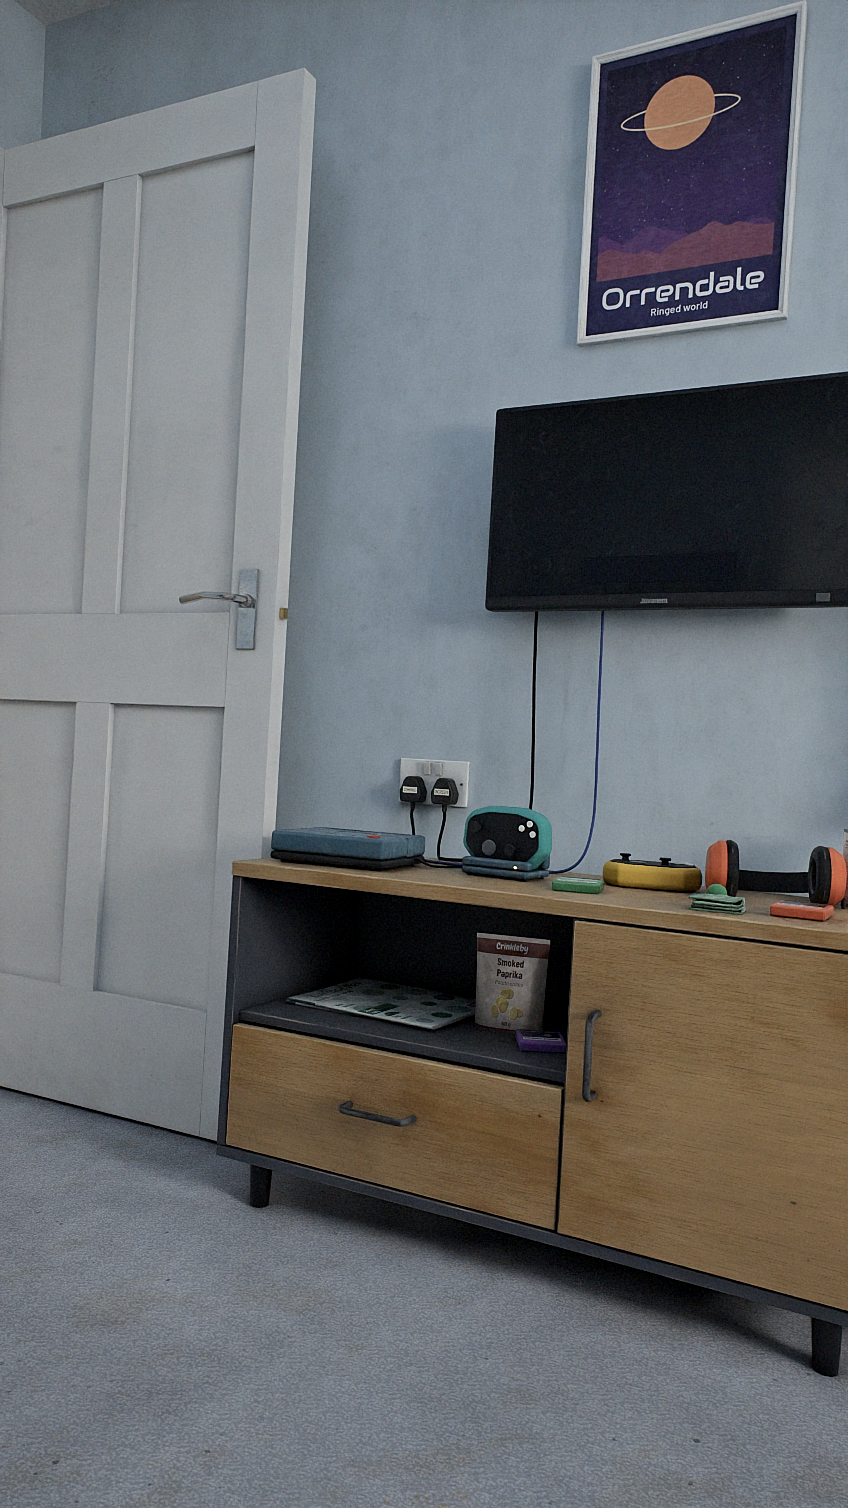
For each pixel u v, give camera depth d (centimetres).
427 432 218.4
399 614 220.1
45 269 241.9
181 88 249.2
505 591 200.5
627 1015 153.4
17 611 243.2
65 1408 127.9
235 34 242.7
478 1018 183.5
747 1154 145.6
